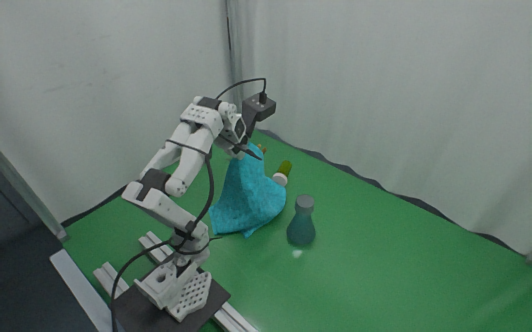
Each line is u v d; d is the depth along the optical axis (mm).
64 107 550
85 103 575
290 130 839
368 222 638
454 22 457
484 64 470
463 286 522
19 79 476
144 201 324
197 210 669
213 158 818
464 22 449
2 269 1343
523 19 415
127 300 473
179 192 339
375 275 541
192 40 696
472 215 596
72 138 583
